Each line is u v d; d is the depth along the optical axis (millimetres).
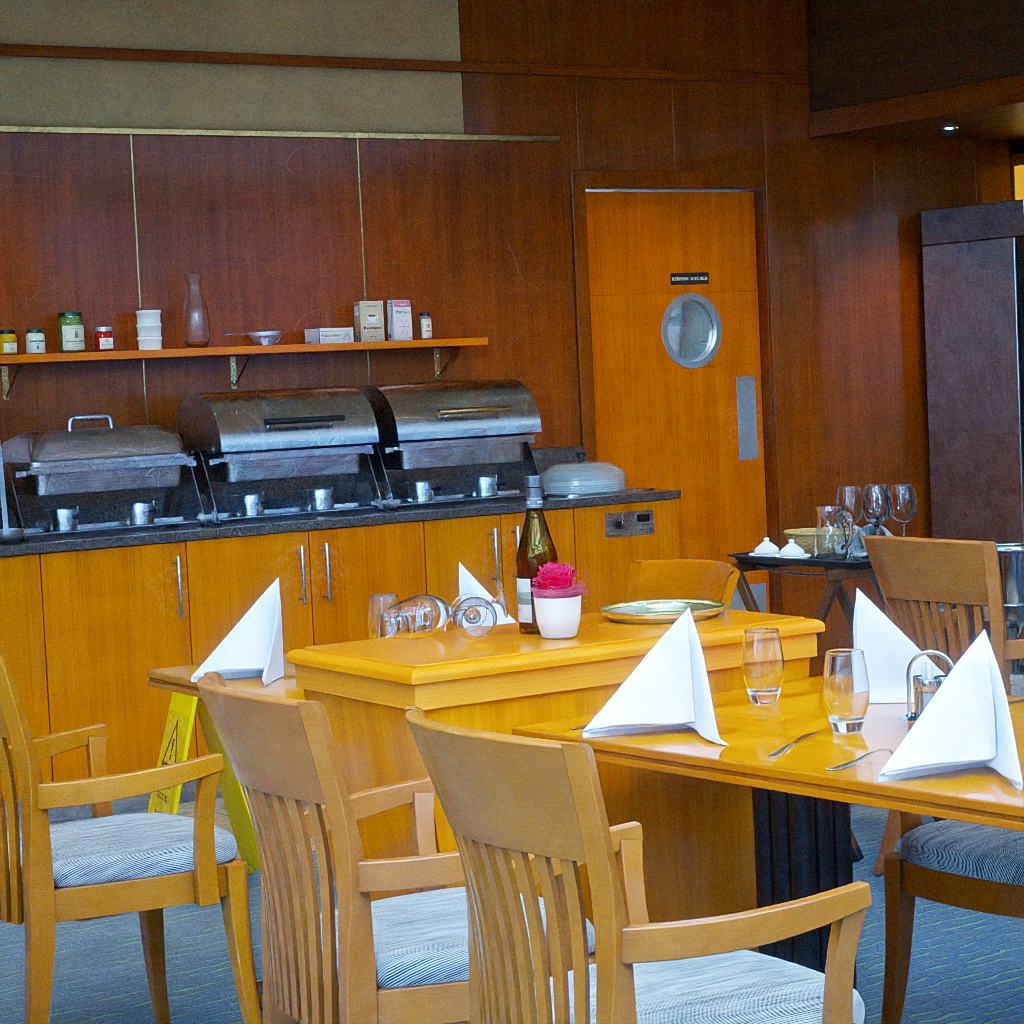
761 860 4023
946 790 3274
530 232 8967
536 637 4376
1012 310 9567
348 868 3465
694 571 5406
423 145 8696
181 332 8180
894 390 10031
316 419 7797
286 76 8395
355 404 7983
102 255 8011
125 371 8069
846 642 9922
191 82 8192
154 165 8107
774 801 3985
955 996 4889
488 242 8865
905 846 4232
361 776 4268
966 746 3371
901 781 3358
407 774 4114
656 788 4321
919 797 3285
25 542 7250
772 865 4020
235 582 7572
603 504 8387
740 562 6526
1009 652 5727
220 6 8245
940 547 5701
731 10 9490
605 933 2988
